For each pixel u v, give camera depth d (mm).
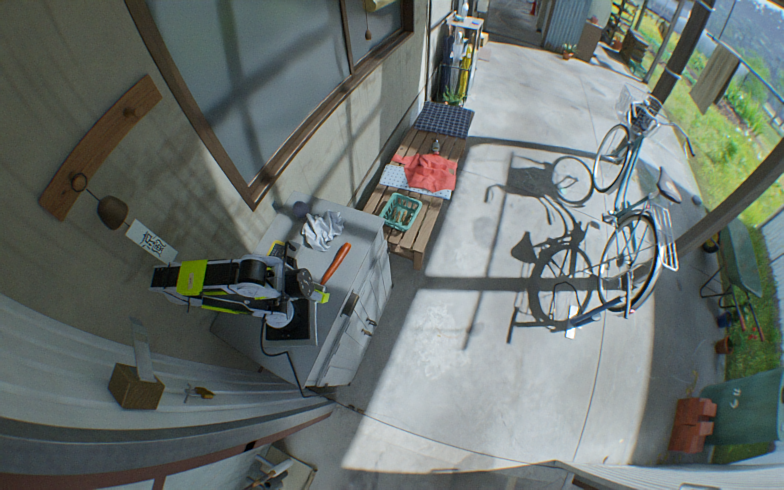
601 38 4609
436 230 1911
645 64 4176
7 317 124
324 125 1101
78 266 325
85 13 141
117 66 273
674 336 1382
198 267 479
